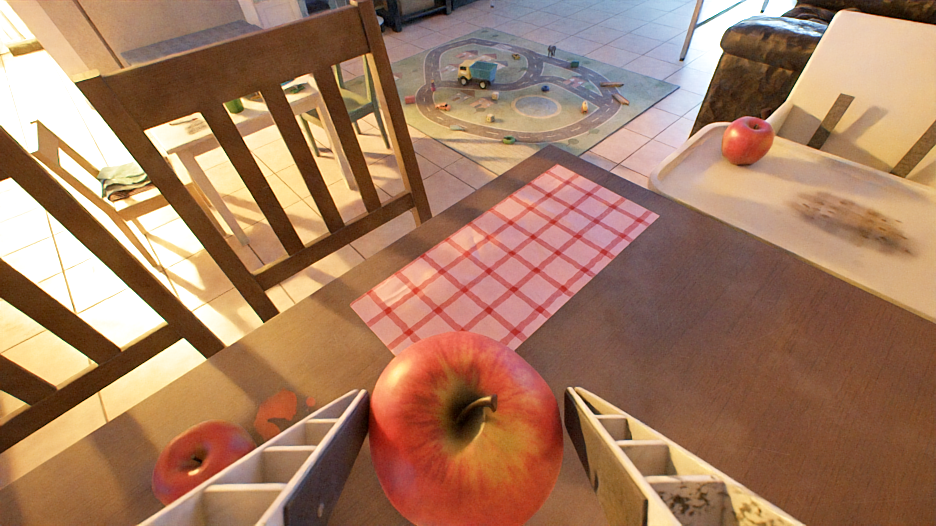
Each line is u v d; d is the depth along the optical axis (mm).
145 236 1729
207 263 1597
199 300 1470
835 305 448
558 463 121
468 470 109
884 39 674
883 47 679
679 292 471
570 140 2056
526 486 110
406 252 537
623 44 2881
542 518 326
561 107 2293
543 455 114
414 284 498
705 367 406
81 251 1682
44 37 2293
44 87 2880
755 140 608
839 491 328
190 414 400
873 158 754
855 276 477
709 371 403
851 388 385
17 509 350
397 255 534
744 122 625
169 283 1534
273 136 2247
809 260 498
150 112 538
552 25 3214
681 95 2330
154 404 409
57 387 605
